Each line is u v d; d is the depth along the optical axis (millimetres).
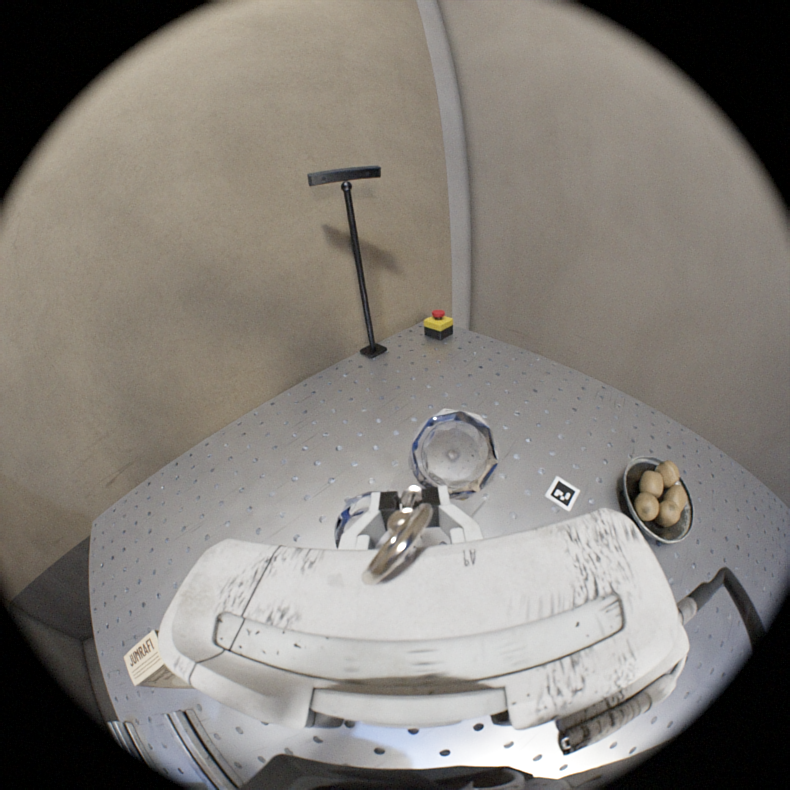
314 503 361
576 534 71
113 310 288
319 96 293
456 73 369
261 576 75
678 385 460
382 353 710
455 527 106
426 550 84
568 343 775
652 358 519
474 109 468
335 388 599
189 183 274
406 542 57
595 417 419
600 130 254
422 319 914
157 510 342
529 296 815
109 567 213
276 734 86
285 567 80
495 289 920
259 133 293
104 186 133
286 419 528
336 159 437
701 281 275
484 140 546
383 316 793
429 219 706
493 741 76
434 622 56
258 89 206
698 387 393
